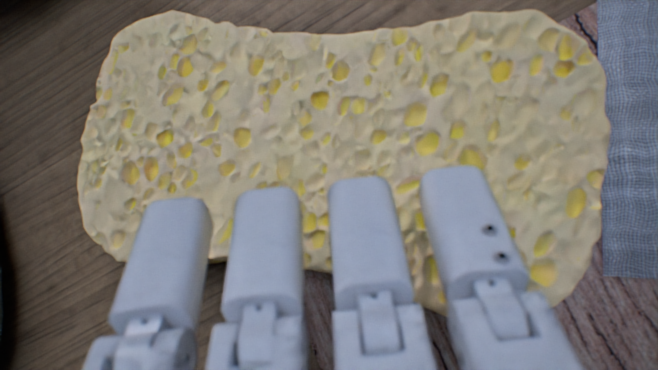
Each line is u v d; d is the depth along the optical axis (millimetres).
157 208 100
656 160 169
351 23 211
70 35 253
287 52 164
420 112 152
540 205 138
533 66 144
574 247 135
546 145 140
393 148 151
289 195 100
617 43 178
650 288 167
